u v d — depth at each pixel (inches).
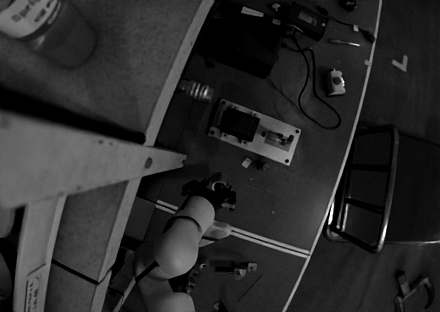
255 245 30.65
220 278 30.46
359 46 31.42
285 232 30.80
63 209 10.21
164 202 30.28
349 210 51.48
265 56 25.92
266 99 30.85
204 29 15.68
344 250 63.13
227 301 30.47
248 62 27.26
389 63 64.16
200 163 30.49
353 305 63.19
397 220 51.94
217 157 30.57
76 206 10.24
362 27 31.49
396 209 51.94
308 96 31.05
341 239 51.38
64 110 4.27
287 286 30.77
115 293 17.44
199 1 10.51
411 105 64.33
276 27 22.61
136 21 10.40
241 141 29.59
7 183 3.11
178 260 13.89
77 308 10.18
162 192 30.30
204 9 11.51
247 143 29.61
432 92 64.76
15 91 2.90
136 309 30.01
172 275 14.28
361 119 63.58
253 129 28.86
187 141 30.46
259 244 30.68
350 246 63.21
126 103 10.36
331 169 31.09
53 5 6.57
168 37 10.45
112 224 10.30
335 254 63.03
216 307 30.26
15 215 8.34
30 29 6.44
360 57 31.41
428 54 64.90
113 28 10.36
